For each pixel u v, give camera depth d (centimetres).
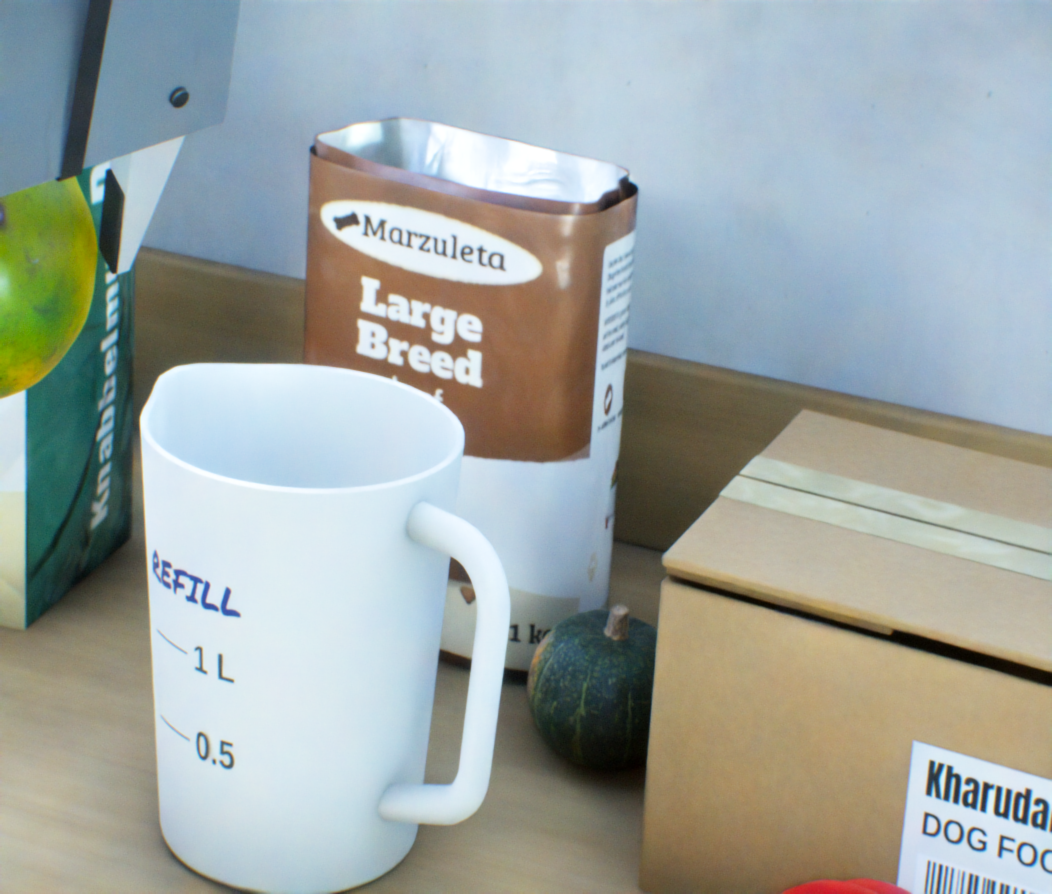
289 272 135.2
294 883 94.1
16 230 73.9
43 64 66.2
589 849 99.9
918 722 90.4
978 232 120.8
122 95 69.0
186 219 136.6
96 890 93.9
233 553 89.6
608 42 125.2
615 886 97.4
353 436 100.9
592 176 114.0
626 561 127.1
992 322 121.7
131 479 123.5
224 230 136.0
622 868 98.7
